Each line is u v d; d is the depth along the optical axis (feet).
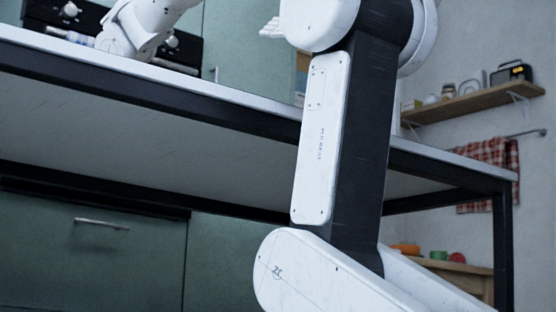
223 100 4.201
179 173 6.015
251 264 7.887
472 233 11.126
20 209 6.438
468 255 11.103
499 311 5.502
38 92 4.192
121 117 4.599
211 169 5.830
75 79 3.661
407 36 3.937
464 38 11.974
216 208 6.998
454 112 11.565
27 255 6.403
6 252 6.289
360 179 3.755
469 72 11.764
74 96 4.238
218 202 7.024
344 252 3.672
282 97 8.559
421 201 6.350
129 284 6.971
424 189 6.187
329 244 3.576
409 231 12.133
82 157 5.647
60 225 6.647
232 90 4.206
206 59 7.985
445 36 12.312
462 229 11.291
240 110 4.258
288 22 3.910
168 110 4.038
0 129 4.983
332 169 3.683
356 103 3.757
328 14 3.643
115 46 4.542
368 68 3.810
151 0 4.234
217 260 7.632
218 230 7.704
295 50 8.812
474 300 3.368
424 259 9.408
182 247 7.403
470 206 11.223
